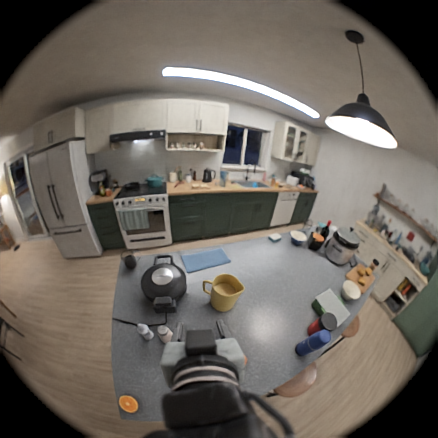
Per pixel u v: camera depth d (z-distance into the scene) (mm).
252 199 2407
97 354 714
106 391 417
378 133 335
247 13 203
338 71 451
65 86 513
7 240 1007
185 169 2381
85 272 1533
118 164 1931
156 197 1817
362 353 644
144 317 519
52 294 1014
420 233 711
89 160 1534
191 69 964
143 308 558
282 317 564
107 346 835
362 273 699
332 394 388
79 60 293
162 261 839
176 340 156
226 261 876
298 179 2811
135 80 1050
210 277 773
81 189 1382
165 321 524
